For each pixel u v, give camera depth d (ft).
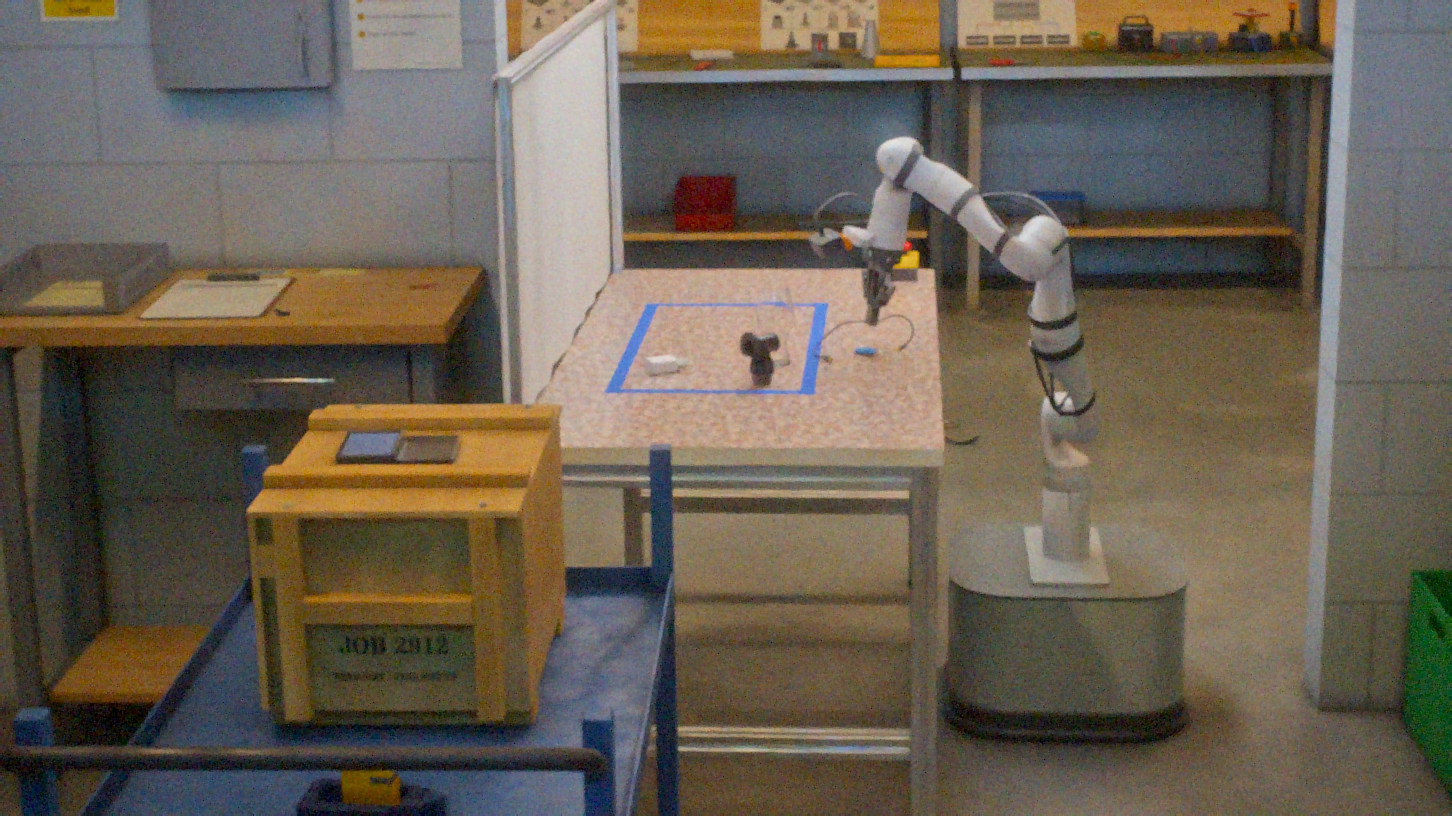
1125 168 28.823
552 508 10.091
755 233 27.900
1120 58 26.963
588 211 16.369
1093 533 15.988
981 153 28.848
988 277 29.072
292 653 9.161
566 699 9.663
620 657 10.116
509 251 12.810
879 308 14.908
